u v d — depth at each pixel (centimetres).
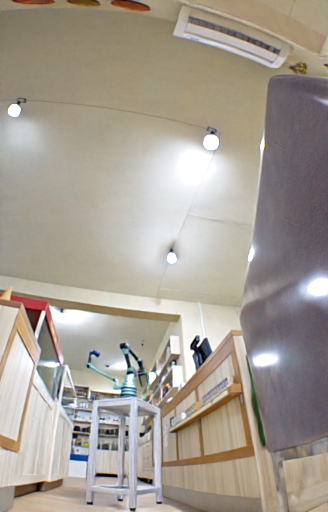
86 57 198.0
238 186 313.2
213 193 320.1
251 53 147.6
